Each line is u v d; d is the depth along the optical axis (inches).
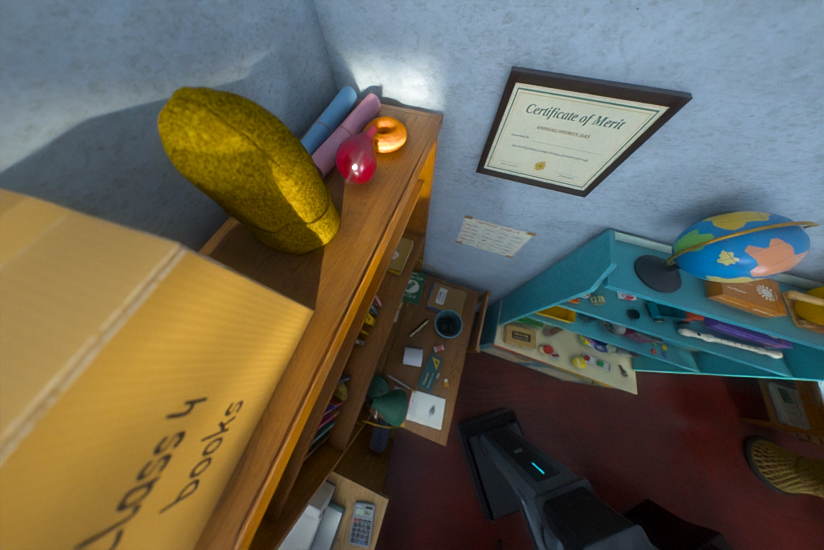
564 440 64.13
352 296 12.68
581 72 15.70
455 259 47.71
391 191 16.29
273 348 9.57
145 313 4.83
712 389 69.51
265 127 8.57
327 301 12.56
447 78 18.77
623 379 48.24
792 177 16.84
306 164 10.11
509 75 16.80
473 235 37.50
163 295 5.07
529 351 50.97
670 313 31.30
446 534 55.87
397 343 49.06
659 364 44.01
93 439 4.57
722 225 18.07
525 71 16.22
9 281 4.71
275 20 14.99
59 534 4.46
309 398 10.41
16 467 3.70
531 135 19.96
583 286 27.46
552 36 14.66
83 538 4.86
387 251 23.14
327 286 12.97
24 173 8.19
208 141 7.79
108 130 9.72
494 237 36.00
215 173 8.30
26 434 3.71
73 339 4.16
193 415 6.68
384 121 17.94
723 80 13.86
